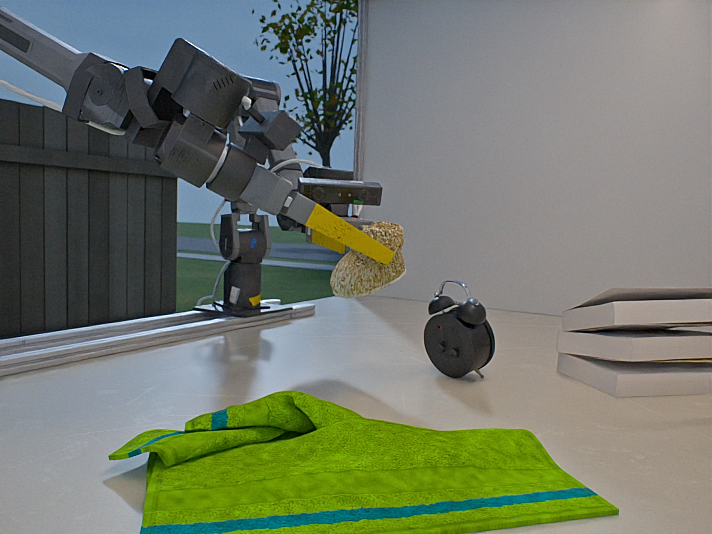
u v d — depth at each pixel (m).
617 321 0.723
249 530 0.379
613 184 1.285
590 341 0.772
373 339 1.023
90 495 0.428
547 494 0.444
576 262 1.333
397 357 0.894
